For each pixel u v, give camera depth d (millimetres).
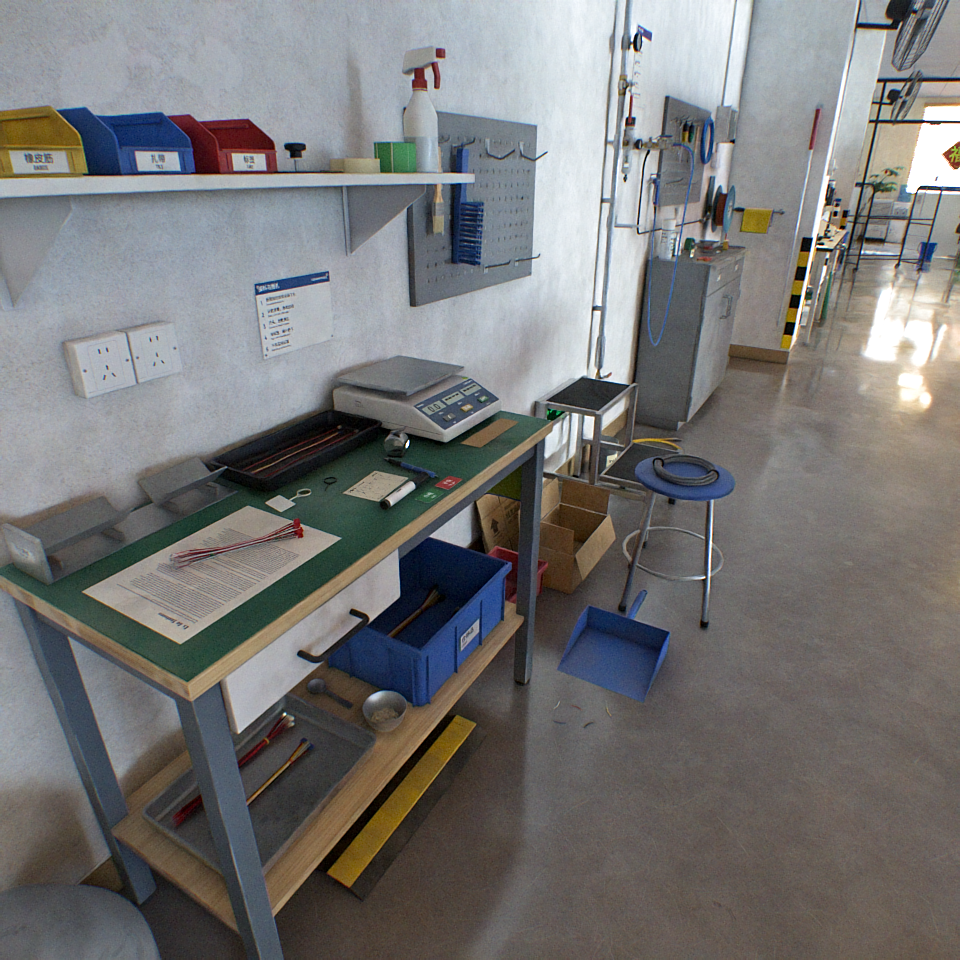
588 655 1935
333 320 1459
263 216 1227
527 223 2108
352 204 1400
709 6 3365
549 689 1810
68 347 951
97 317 998
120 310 1027
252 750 1287
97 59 908
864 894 1284
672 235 3286
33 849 1095
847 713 1732
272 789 1222
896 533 2616
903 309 7130
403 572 1749
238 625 823
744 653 1952
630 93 2678
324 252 1387
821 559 2433
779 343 4905
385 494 1158
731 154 4567
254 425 1327
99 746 1084
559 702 1763
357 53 1335
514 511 2449
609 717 1718
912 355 5265
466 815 1449
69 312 959
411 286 1667
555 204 2301
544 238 2285
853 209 12608
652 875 1325
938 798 1488
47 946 766
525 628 1732
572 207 2431
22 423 936
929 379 4641
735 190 4670
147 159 775
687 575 2329
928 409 4032
